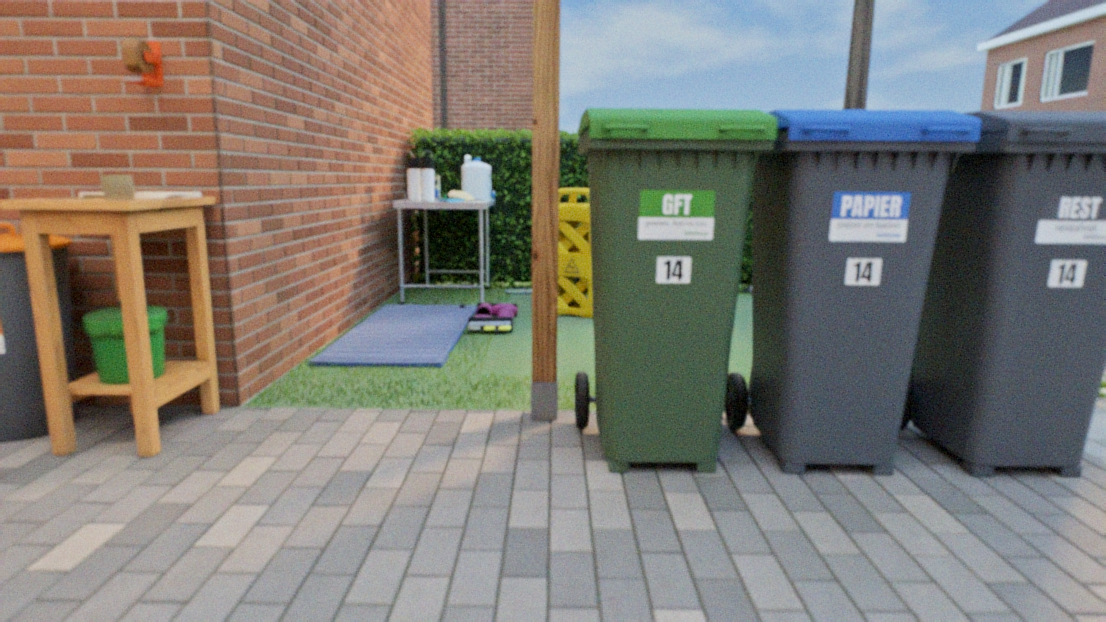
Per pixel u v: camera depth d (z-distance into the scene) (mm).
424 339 3526
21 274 2125
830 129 1704
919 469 2044
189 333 2496
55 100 2346
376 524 1692
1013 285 1854
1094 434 2340
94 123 2359
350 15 3863
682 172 1794
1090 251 1831
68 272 2315
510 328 3792
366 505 1790
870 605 1385
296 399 2640
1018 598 1413
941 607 1381
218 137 2365
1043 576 1492
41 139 2371
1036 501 1845
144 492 1853
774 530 1682
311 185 3283
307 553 1559
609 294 1875
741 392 2264
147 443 2076
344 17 3753
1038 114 1800
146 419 2062
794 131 1741
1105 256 1835
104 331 2089
